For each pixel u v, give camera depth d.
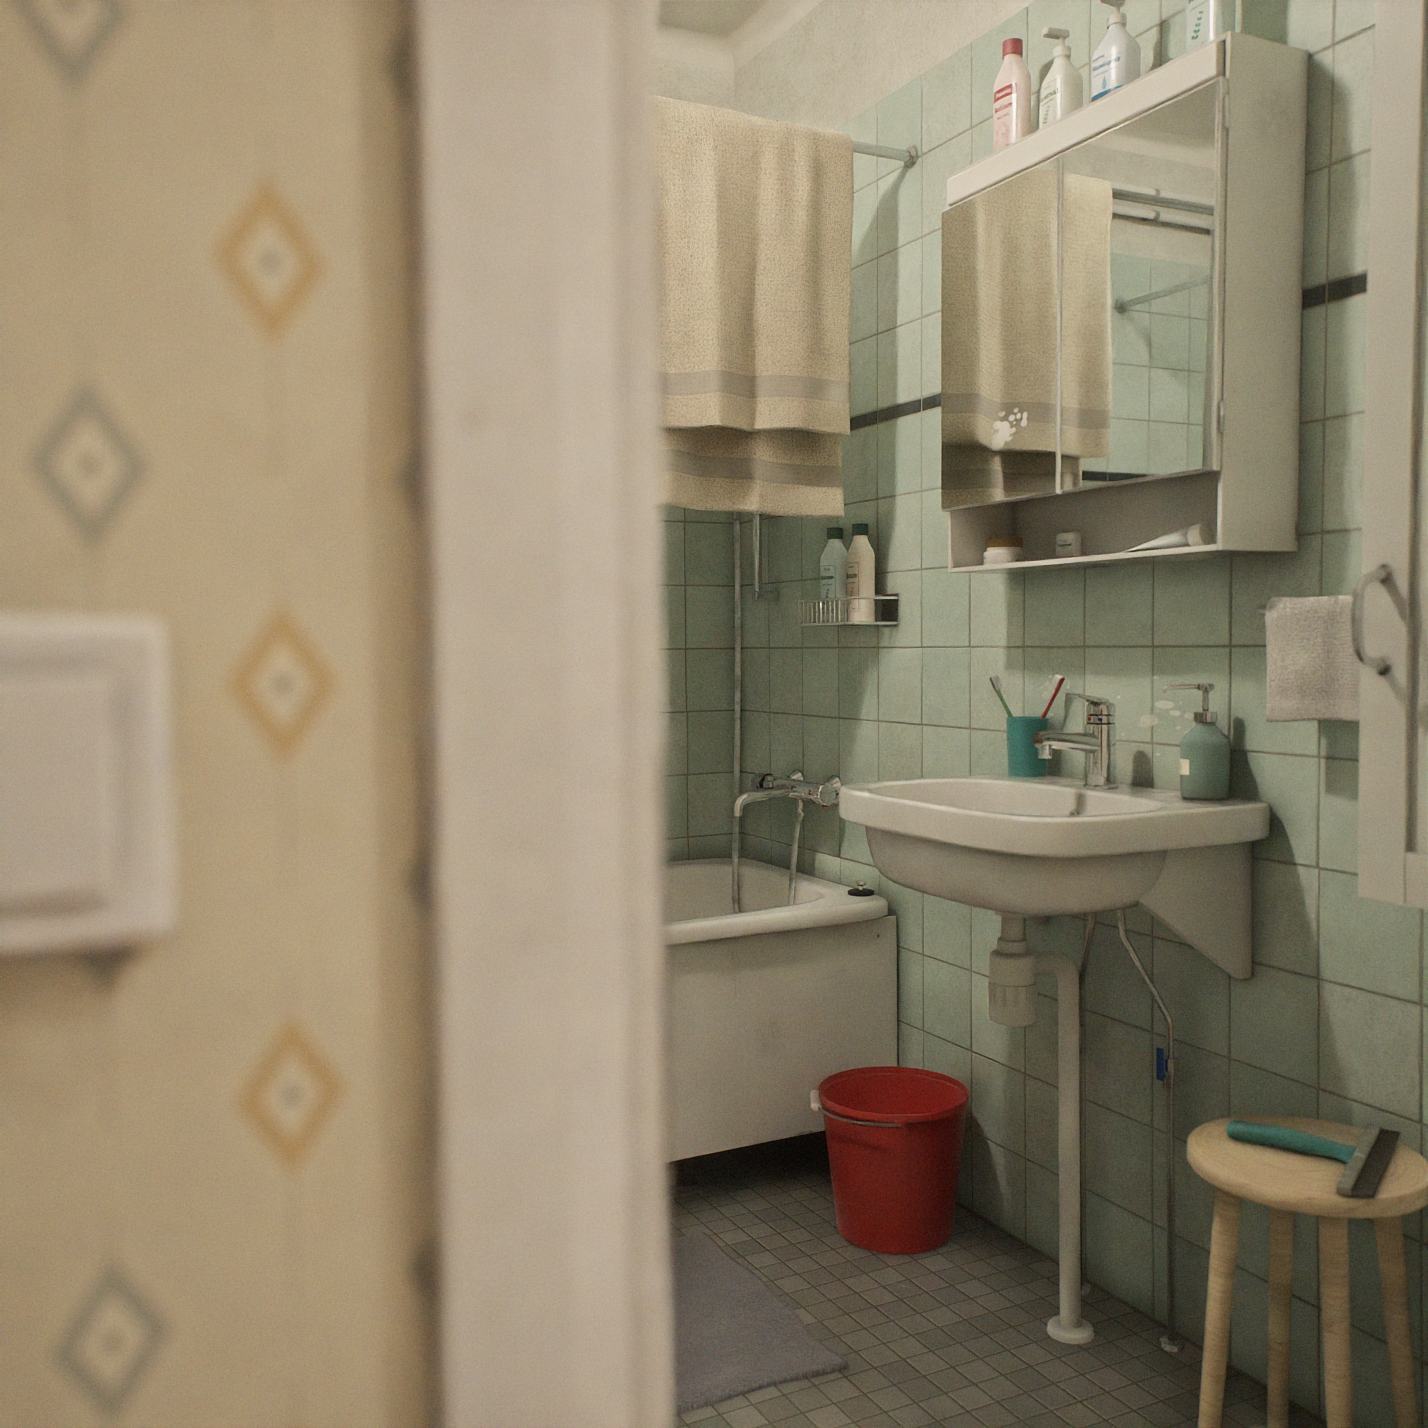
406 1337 0.386
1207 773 1.962
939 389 2.611
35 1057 0.340
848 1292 2.292
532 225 0.377
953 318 2.304
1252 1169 1.668
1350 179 1.817
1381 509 1.449
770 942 2.646
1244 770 1.994
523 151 0.375
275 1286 0.369
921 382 2.665
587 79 0.386
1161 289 1.894
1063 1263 2.144
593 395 0.390
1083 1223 2.291
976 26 2.498
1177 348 1.871
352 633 0.371
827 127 2.949
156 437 0.347
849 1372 2.046
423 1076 0.385
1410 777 1.437
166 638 0.350
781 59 3.112
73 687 0.323
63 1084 0.343
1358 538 1.818
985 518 2.390
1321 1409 1.920
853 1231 2.461
